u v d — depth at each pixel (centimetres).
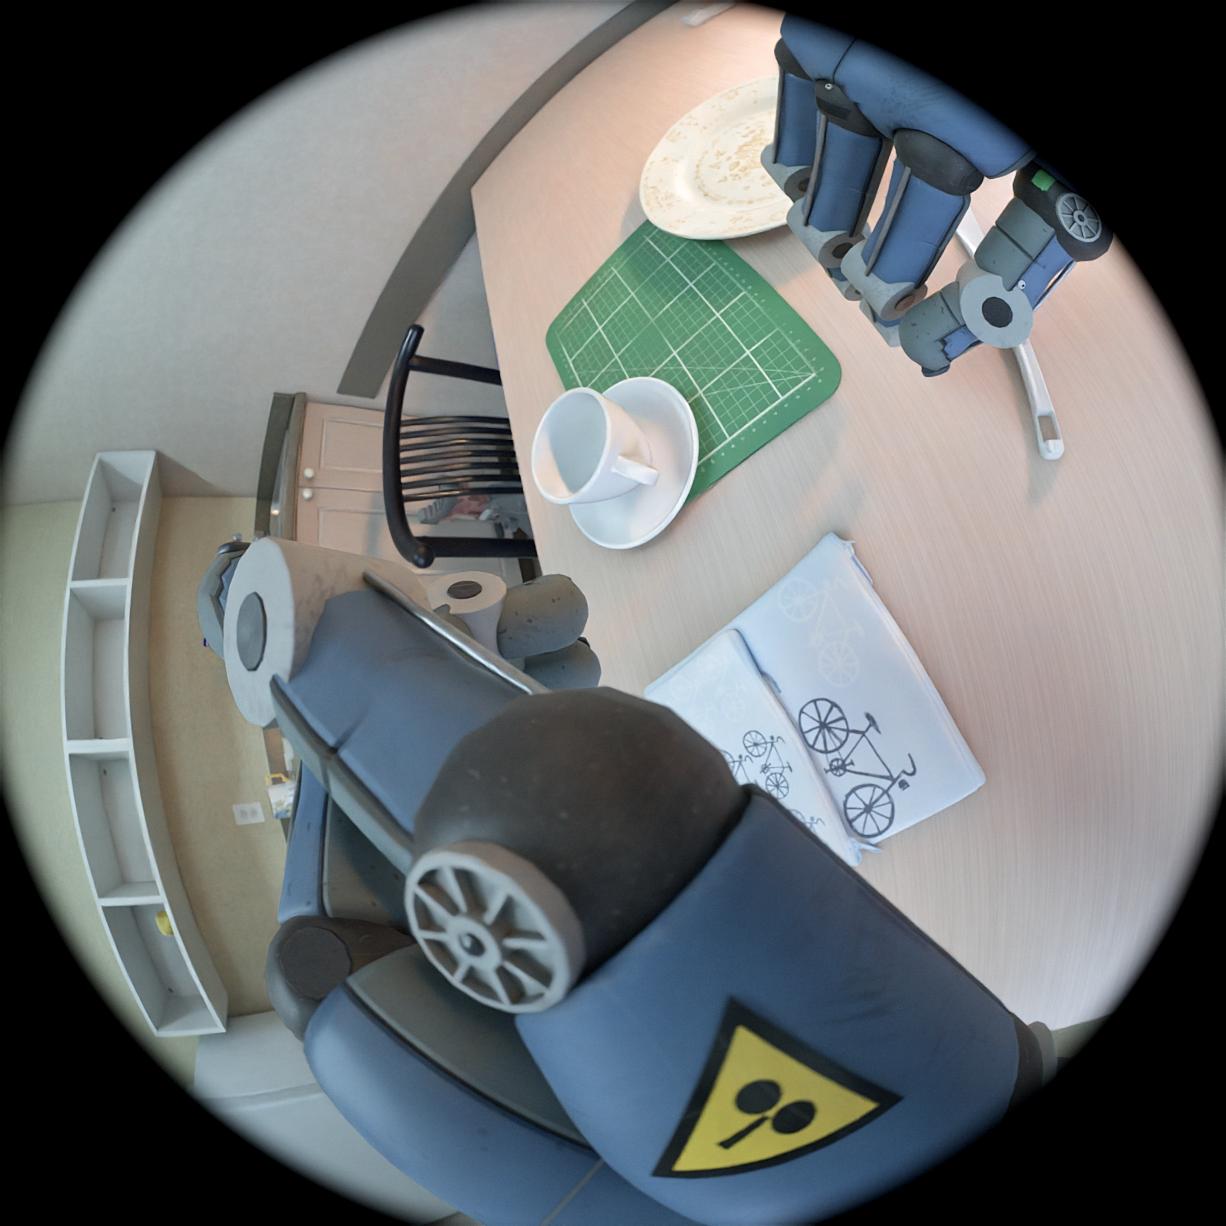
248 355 85.4
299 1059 57.9
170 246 38.8
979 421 18.6
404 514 64.7
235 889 97.0
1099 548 14.0
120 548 96.2
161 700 100.2
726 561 31.9
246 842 107.1
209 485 124.2
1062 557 15.9
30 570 60.8
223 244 49.3
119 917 52.0
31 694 55.7
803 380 26.2
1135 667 12.3
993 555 19.0
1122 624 13.1
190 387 81.8
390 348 108.1
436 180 62.3
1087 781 14.2
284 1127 32.5
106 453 76.0
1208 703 7.7
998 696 19.0
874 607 23.5
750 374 28.9
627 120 34.4
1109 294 9.0
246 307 70.7
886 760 23.2
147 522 95.3
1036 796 16.6
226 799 107.7
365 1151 40.1
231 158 29.3
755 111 22.1
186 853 89.1
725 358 30.2
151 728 93.7
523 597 13.0
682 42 24.8
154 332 56.8
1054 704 16.3
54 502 71.0
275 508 136.7
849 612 24.6
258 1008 79.8
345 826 6.0
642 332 35.7
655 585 36.6
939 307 10.5
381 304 91.6
